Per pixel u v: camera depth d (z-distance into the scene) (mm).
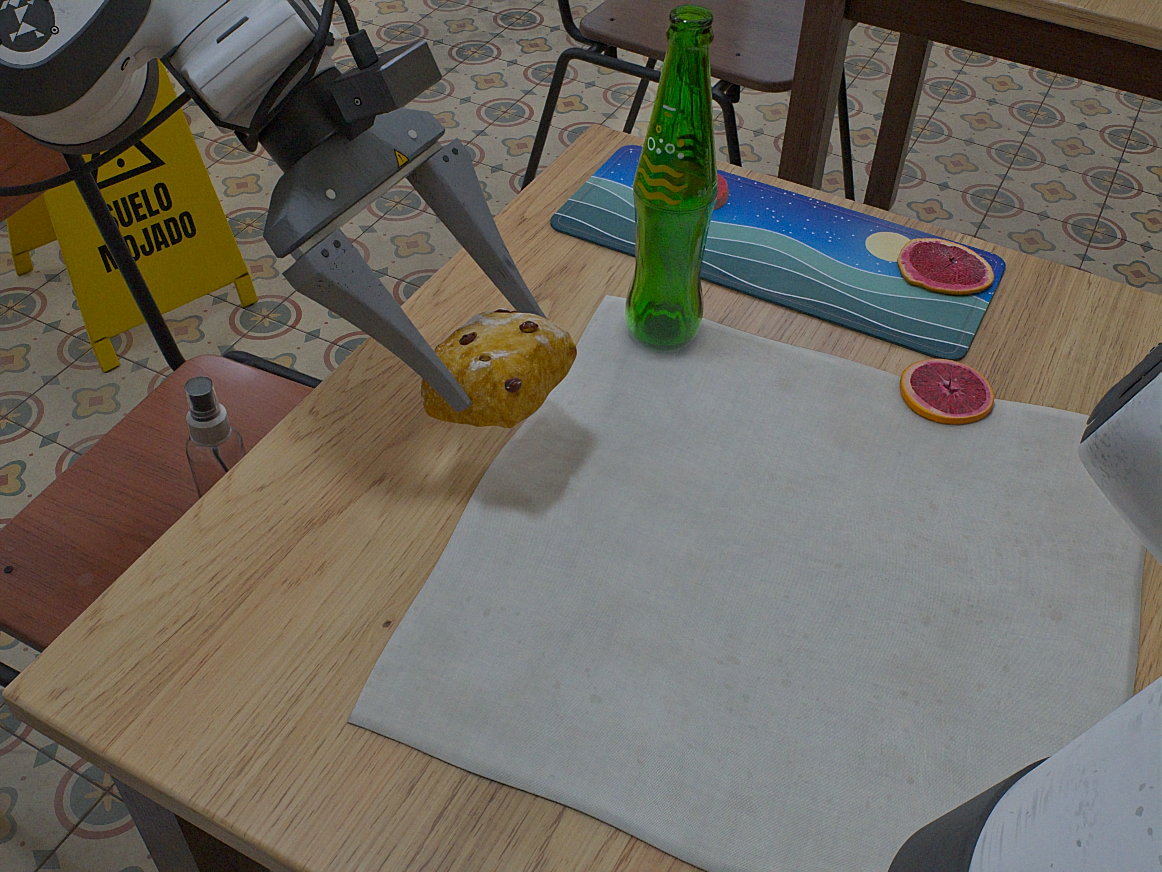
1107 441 252
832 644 680
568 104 2584
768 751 630
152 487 1137
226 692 650
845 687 660
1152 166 2469
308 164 652
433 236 2224
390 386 829
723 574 715
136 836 1368
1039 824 206
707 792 612
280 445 786
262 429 1196
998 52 1412
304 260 640
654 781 616
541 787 612
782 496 761
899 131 2172
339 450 784
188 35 634
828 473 777
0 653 1543
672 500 757
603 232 961
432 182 727
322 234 661
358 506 749
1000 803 224
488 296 903
